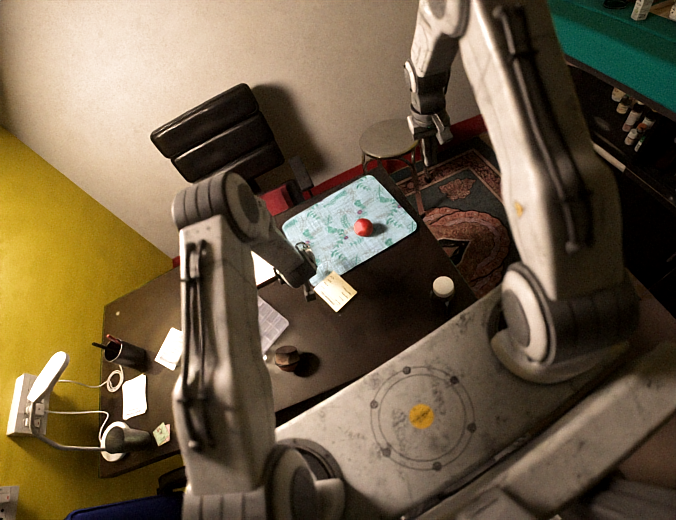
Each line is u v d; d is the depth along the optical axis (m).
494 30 0.228
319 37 1.310
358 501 0.337
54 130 1.169
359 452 0.366
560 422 0.310
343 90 1.558
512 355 0.329
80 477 0.818
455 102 1.850
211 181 0.358
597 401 0.269
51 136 1.181
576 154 0.232
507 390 0.358
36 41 0.927
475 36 0.249
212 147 1.405
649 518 0.160
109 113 1.218
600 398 0.269
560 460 0.248
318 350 0.848
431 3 0.276
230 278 0.322
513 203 0.275
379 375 0.410
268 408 0.297
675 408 0.240
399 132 1.595
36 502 0.676
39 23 0.894
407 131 1.583
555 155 0.235
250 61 1.289
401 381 0.398
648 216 1.140
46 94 1.061
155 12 1.016
